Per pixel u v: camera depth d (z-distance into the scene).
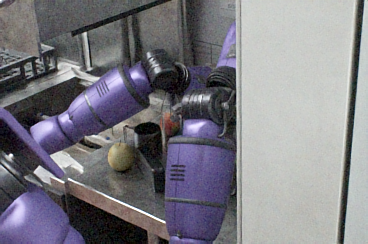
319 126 0.787
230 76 1.340
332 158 0.792
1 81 2.499
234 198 1.756
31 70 2.694
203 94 1.298
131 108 1.691
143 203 1.754
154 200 1.765
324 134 0.786
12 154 1.051
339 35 0.722
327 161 0.799
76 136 1.735
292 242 0.889
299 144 0.817
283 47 0.777
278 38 0.777
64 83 2.596
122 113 1.696
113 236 2.121
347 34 0.715
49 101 2.557
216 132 1.284
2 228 0.916
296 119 0.805
